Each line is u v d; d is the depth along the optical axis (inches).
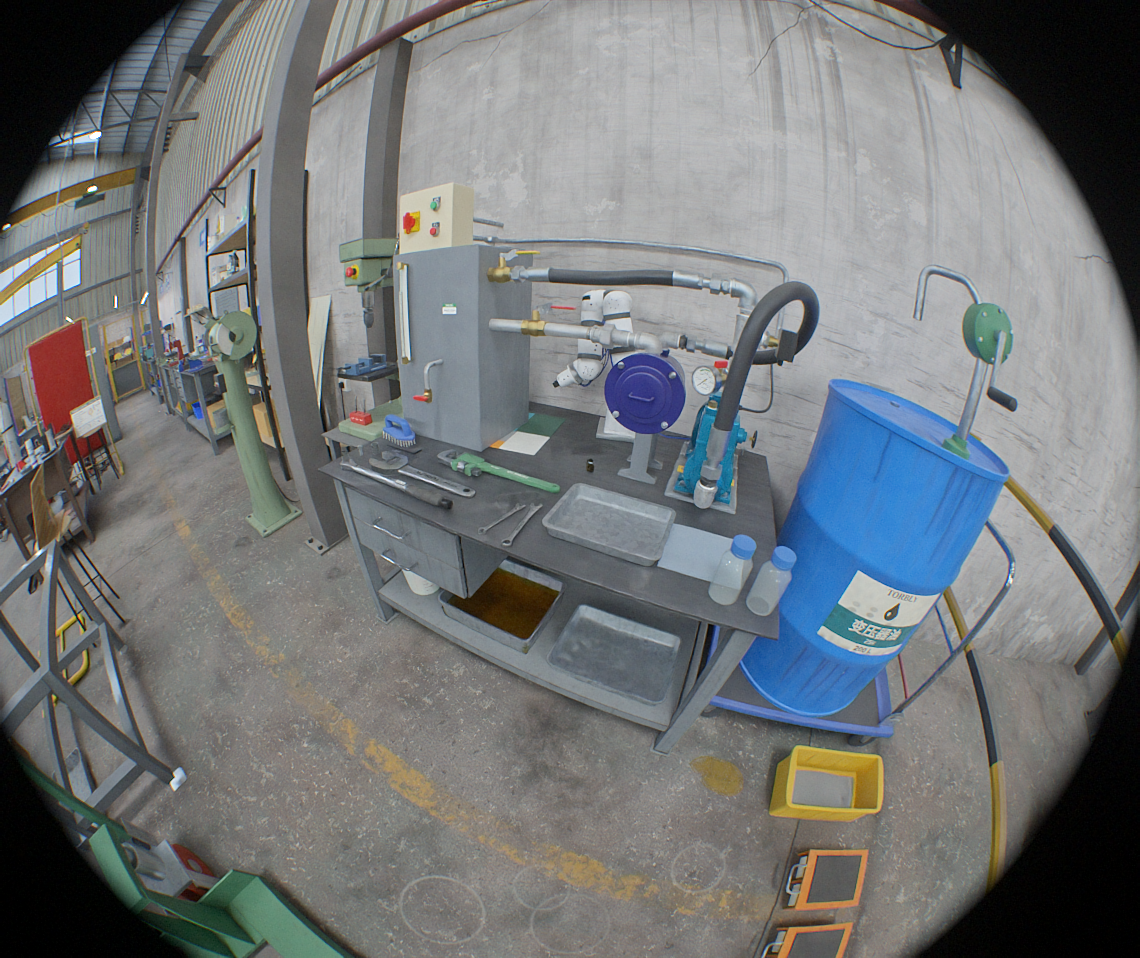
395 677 44.81
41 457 30.40
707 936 14.20
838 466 26.83
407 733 37.66
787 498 49.63
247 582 54.99
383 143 46.31
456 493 36.16
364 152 52.40
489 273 35.57
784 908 14.15
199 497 76.93
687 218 39.30
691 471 34.23
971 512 16.49
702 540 30.37
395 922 15.54
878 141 20.15
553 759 36.54
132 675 28.67
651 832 27.58
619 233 44.24
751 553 22.58
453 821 28.35
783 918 13.29
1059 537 9.92
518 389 48.79
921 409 30.06
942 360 29.32
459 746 37.16
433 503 34.10
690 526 33.32
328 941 9.87
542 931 17.02
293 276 44.06
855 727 28.77
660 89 30.30
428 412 45.90
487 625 42.64
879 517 22.70
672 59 26.56
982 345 12.99
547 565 28.40
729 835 25.56
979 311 12.23
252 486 65.60
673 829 27.57
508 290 40.12
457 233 34.96
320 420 58.31
